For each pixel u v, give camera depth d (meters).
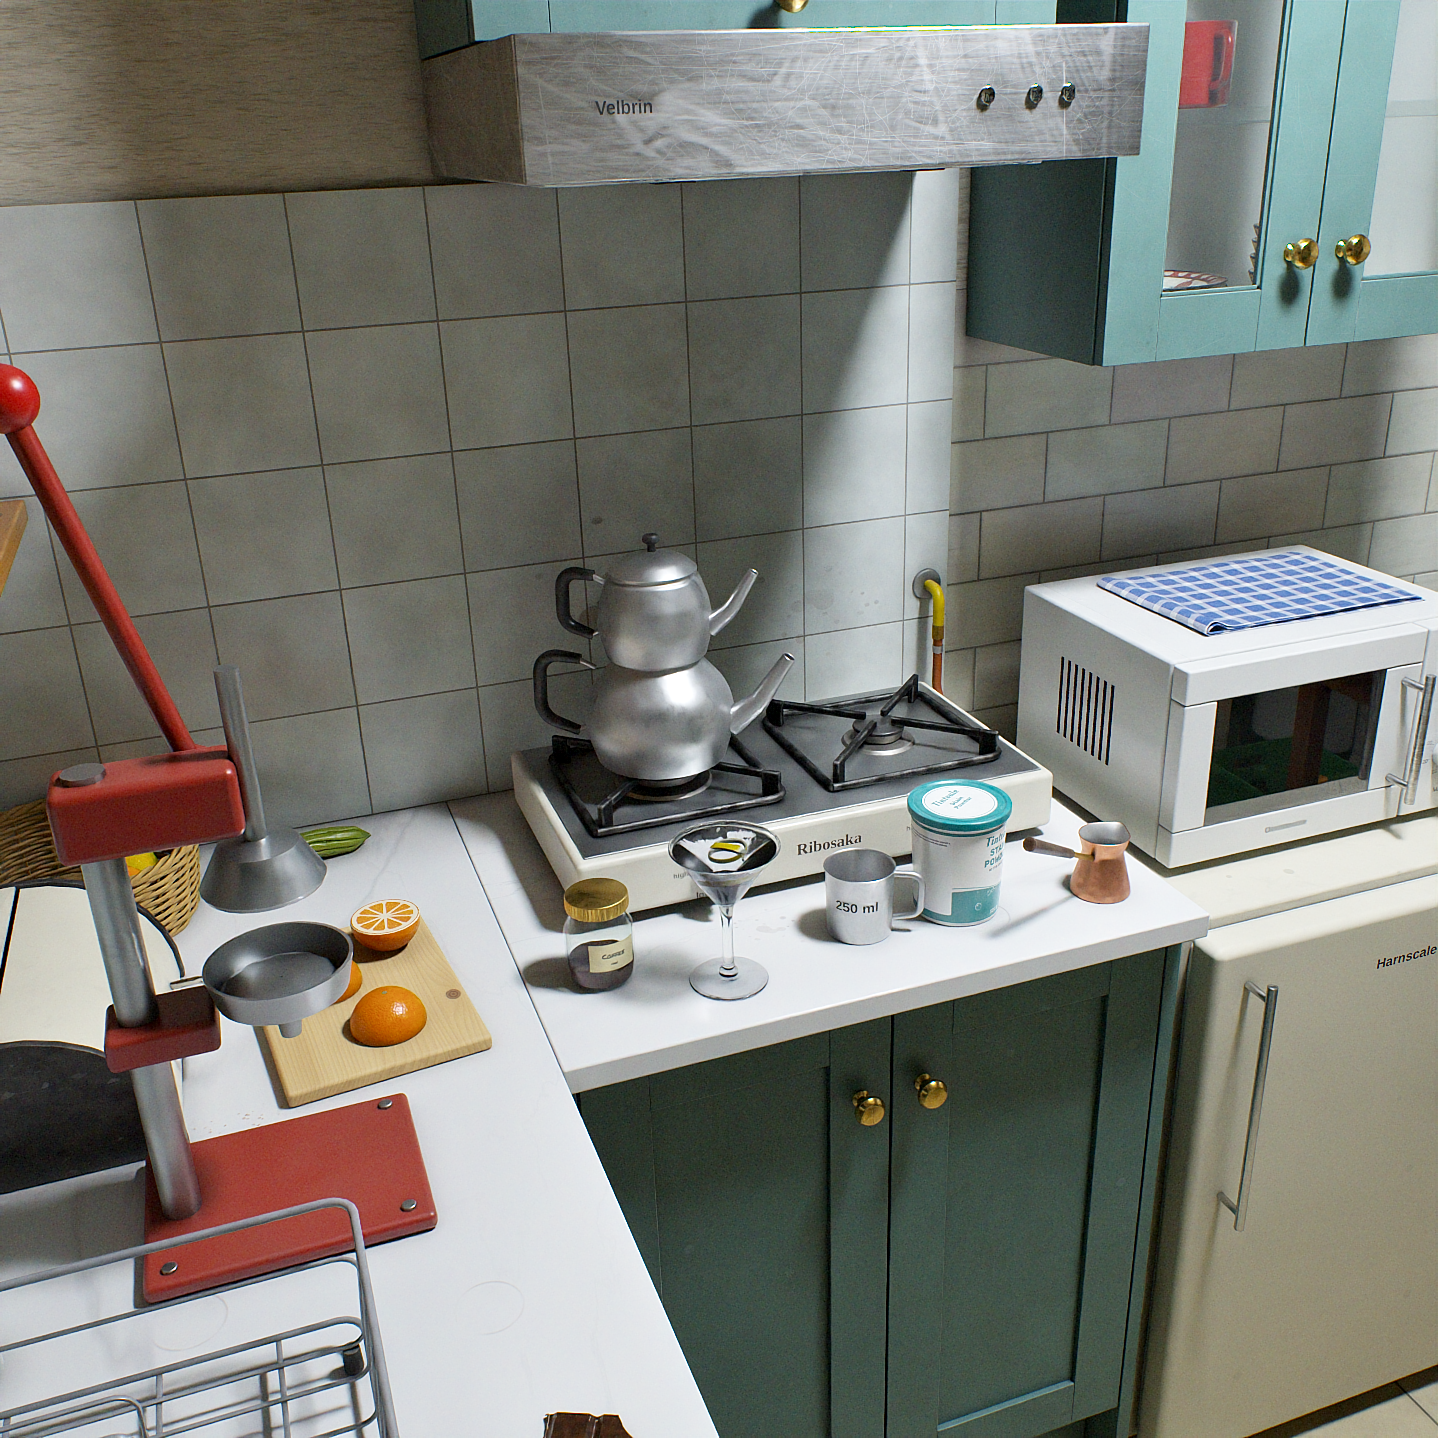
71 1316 1.053
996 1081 1.571
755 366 1.772
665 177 1.208
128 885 1.018
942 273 1.812
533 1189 1.162
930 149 1.278
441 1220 1.133
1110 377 1.962
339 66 1.504
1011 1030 1.551
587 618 1.816
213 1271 1.069
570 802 1.628
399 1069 1.304
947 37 1.247
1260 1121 1.692
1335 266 1.651
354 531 1.675
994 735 1.687
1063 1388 1.795
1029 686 1.942
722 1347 1.574
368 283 1.582
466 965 1.478
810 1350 1.624
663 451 1.770
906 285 1.802
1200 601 1.808
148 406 1.551
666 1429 0.944
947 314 1.835
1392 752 1.763
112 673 1.639
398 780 1.807
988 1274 1.681
